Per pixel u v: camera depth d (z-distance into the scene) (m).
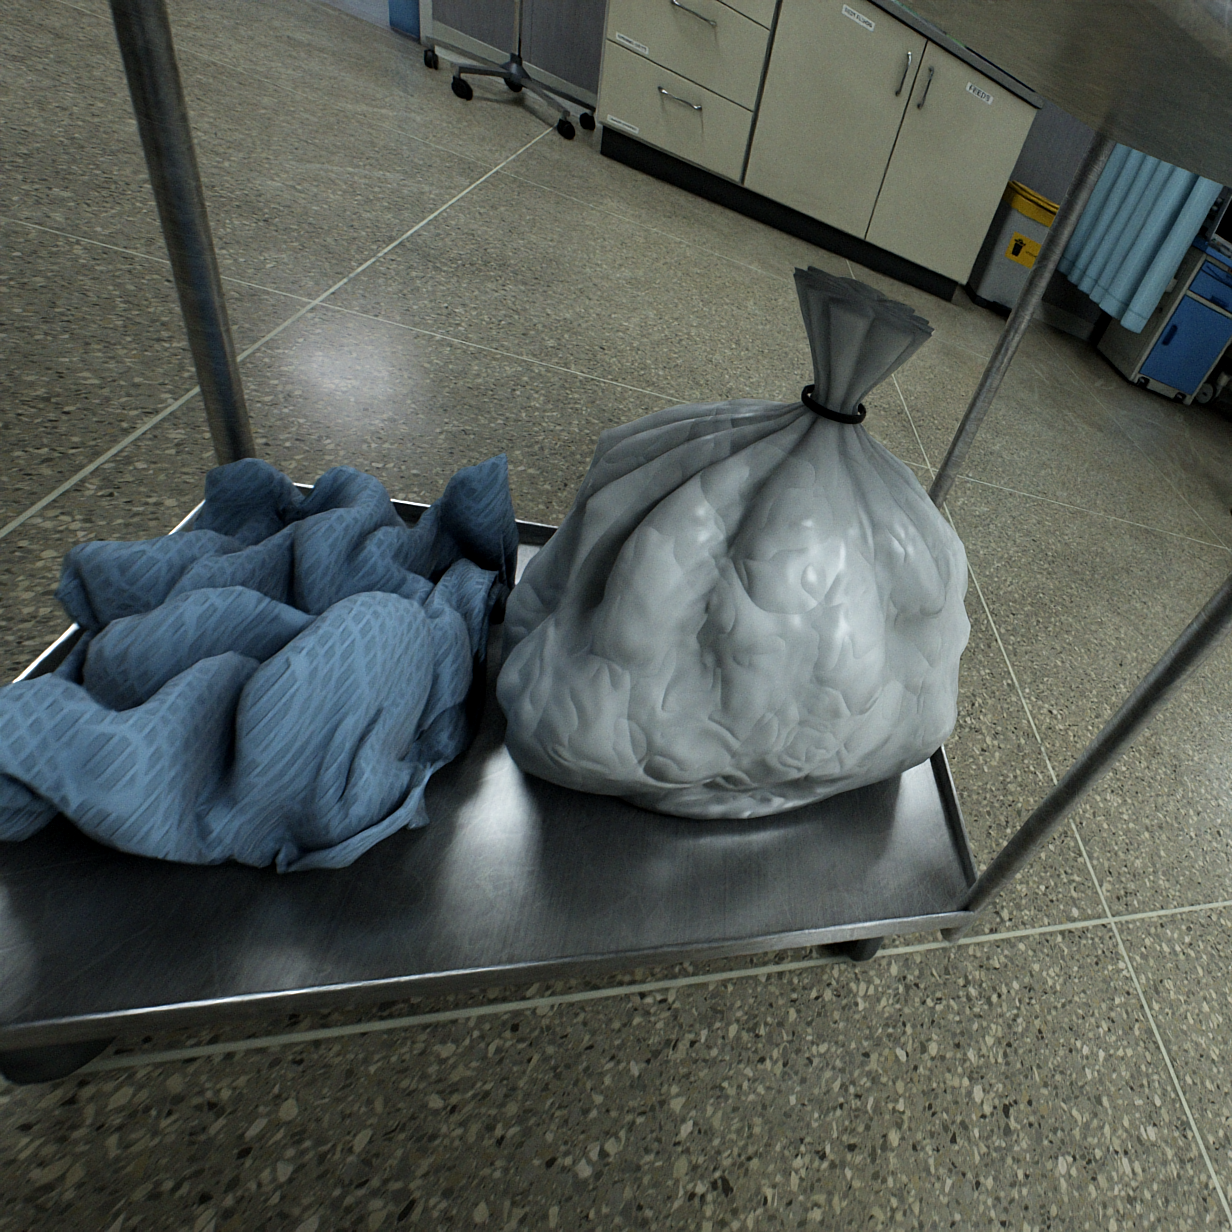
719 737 0.412
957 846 0.602
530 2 2.441
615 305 1.512
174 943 0.343
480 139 1.948
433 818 0.437
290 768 0.350
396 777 0.380
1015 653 1.171
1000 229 3.166
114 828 0.308
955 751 0.925
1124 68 0.262
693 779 0.422
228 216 1.114
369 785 0.362
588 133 2.533
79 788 0.300
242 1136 0.408
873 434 1.606
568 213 1.814
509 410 1.056
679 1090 0.516
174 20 1.621
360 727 0.369
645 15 2.146
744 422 0.428
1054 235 0.599
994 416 2.125
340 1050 0.453
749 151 2.482
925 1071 0.603
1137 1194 0.604
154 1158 0.388
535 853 0.448
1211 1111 0.695
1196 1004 0.786
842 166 2.586
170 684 0.331
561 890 0.439
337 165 1.426
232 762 0.357
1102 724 1.126
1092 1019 0.713
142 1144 0.389
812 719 0.422
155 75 0.383
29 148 1.019
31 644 0.548
